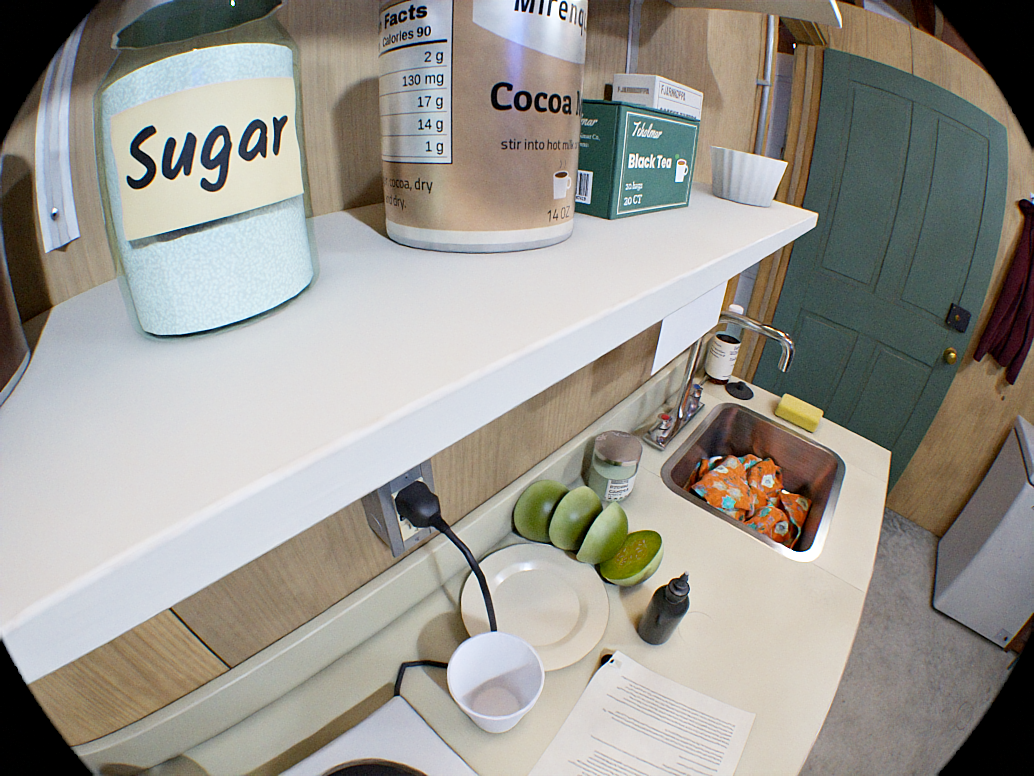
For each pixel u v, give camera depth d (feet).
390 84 0.547
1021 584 2.665
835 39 3.801
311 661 1.442
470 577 1.918
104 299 0.538
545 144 0.586
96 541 0.191
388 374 0.362
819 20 1.082
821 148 4.507
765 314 6.194
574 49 0.537
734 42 2.010
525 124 0.554
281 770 1.122
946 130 3.051
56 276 0.529
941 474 4.983
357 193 0.979
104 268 0.611
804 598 1.807
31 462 0.230
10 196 0.359
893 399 5.033
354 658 1.584
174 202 0.321
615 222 0.886
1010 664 2.326
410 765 1.098
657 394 3.000
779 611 1.766
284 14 0.632
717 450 3.368
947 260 3.808
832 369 5.625
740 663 1.569
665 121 0.896
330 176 0.908
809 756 2.972
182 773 0.955
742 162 1.287
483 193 0.596
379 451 0.319
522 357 0.403
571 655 1.612
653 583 1.950
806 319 5.666
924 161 3.520
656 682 1.535
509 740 1.347
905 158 3.722
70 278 0.557
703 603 1.843
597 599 1.837
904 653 3.696
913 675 3.375
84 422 0.283
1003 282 3.410
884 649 3.842
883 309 4.750
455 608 1.829
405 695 1.475
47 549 0.172
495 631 1.340
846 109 4.011
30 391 0.314
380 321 0.447
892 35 3.082
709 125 2.161
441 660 1.617
